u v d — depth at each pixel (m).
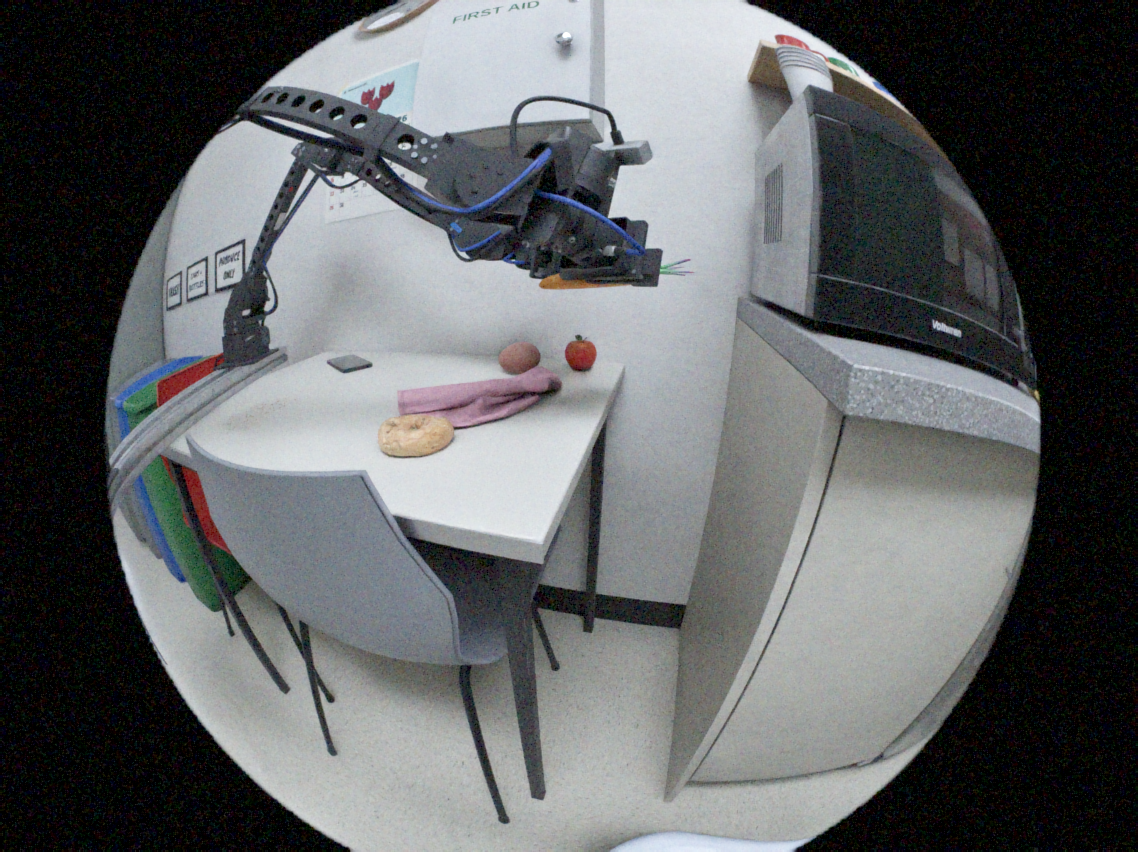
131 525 1.101
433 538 0.369
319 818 0.457
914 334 0.352
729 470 0.765
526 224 0.394
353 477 0.324
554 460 0.477
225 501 0.378
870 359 0.288
